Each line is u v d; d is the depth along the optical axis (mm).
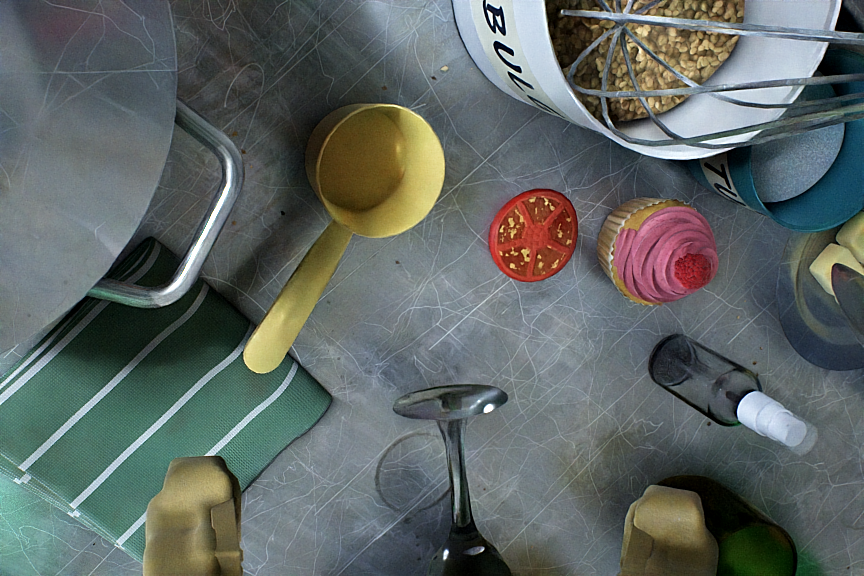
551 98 477
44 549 539
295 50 514
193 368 534
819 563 760
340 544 604
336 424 581
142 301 400
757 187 594
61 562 544
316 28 515
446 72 546
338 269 555
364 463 595
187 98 501
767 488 719
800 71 484
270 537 586
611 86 508
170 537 222
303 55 516
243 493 572
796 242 649
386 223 526
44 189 352
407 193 541
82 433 523
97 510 535
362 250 557
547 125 577
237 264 534
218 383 540
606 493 667
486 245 584
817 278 668
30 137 343
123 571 559
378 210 543
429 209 518
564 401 635
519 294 601
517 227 580
